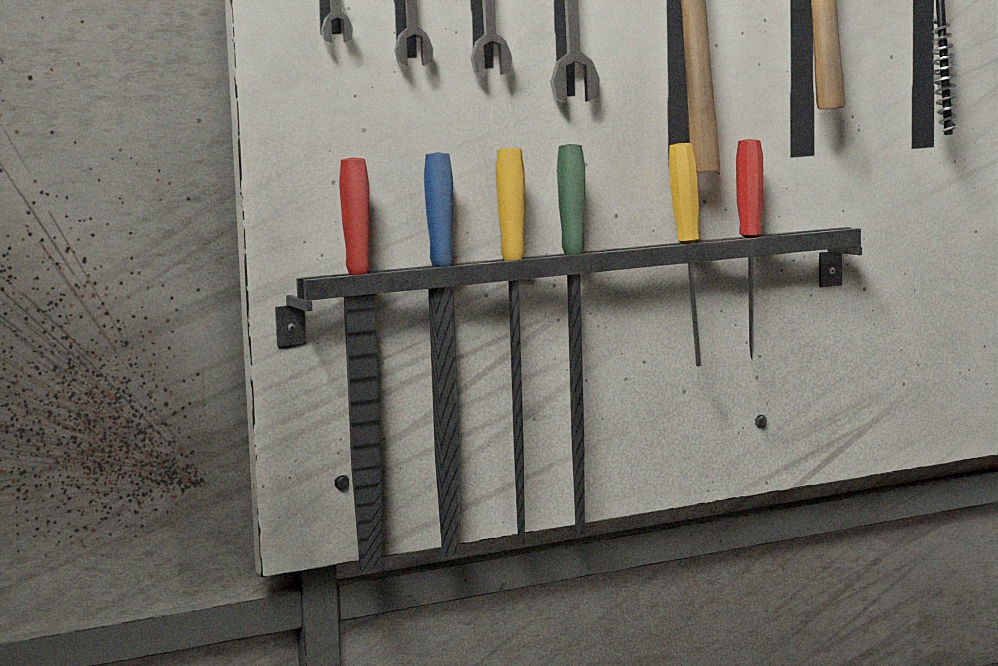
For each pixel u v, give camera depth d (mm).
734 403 2103
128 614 1860
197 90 1827
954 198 2211
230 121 1846
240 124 1799
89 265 1799
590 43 1963
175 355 1849
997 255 2251
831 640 2271
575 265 1925
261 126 1809
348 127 1850
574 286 1935
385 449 1912
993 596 2382
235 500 1897
